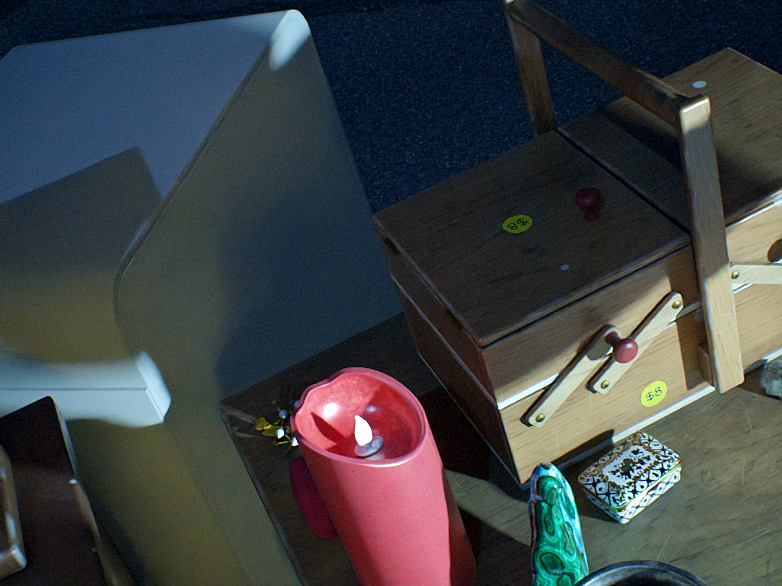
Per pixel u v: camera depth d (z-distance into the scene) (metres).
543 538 0.738
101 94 1.302
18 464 0.909
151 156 1.159
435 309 0.872
